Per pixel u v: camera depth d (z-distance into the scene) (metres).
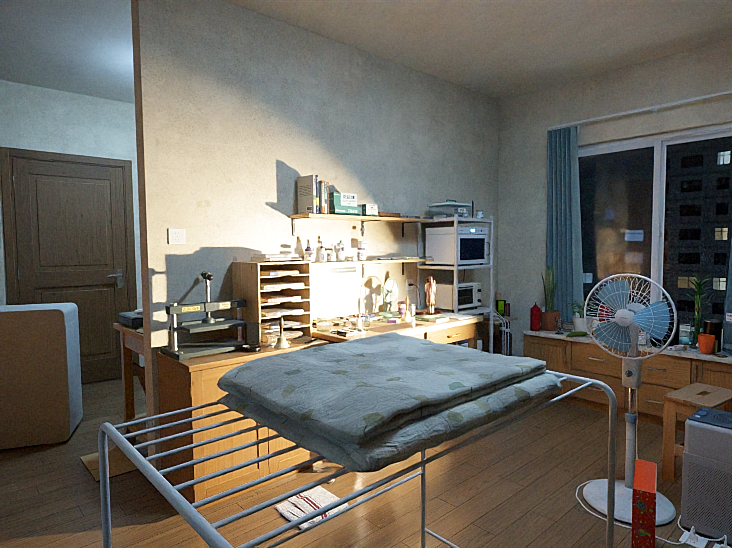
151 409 2.509
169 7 2.464
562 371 3.716
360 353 1.132
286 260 2.691
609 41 3.250
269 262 2.560
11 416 2.953
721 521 1.979
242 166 2.775
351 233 3.358
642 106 3.633
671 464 2.490
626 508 2.188
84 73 3.760
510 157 4.483
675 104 3.472
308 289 2.754
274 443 2.475
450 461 2.760
